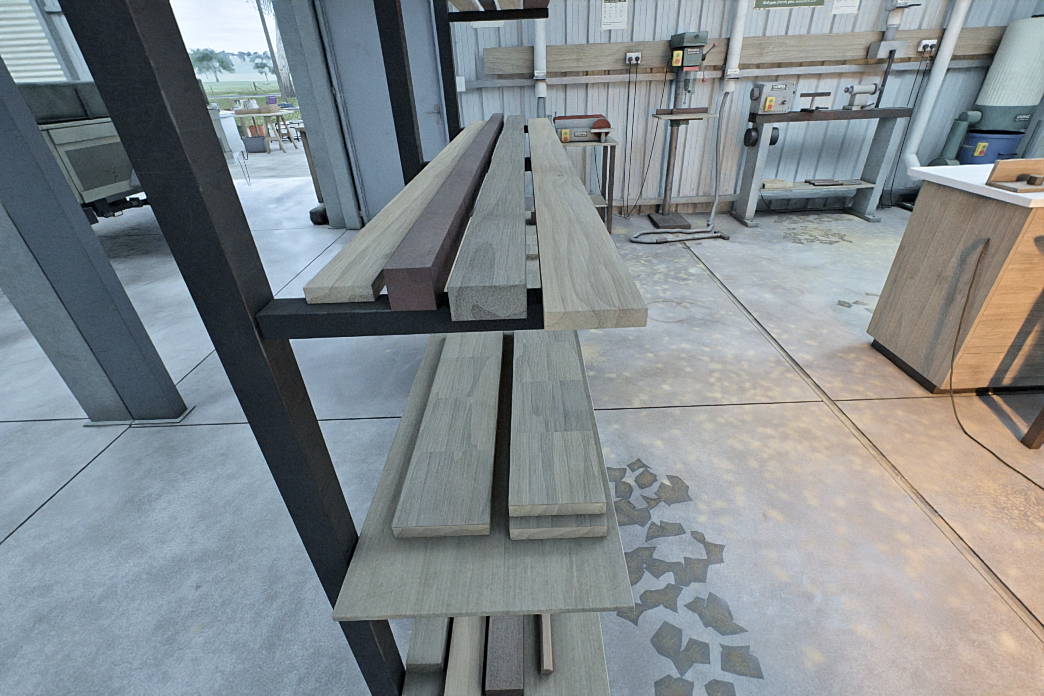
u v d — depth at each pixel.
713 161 4.445
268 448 0.533
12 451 1.945
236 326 0.451
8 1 6.058
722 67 4.048
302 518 0.595
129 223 5.142
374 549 0.657
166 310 3.111
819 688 1.108
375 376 2.333
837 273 3.235
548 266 0.483
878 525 1.487
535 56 3.824
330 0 3.753
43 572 1.451
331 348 2.592
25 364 2.563
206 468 1.818
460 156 1.146
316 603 1.333
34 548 1.528
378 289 0.479
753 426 1.911
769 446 1.809
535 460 0.728
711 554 1.420
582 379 0.913
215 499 1.680
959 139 4.020
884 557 1.391
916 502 1.558
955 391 2.042
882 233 3.928
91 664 1.214
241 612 1.318
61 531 1.583
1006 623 1.218
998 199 1.707
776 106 3.808
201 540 1.531
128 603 1.353
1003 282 1.732
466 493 0.707
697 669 1.152
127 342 1.879
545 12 1.724
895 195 4.636
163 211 0.394
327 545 0.623
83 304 1.790
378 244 0.567
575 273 0.464
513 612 0.578
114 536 1.558
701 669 1.152
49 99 3.323
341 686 1.148
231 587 1.385
